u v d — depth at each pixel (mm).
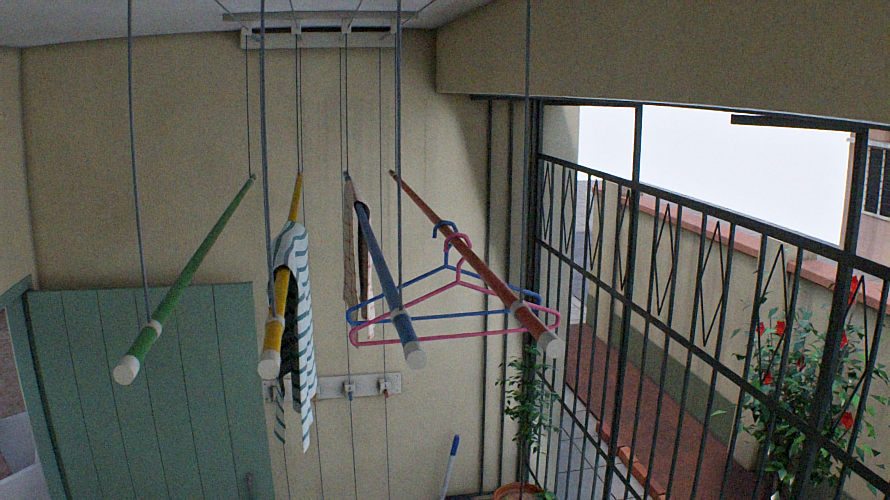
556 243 2728
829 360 1057
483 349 2772
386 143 2483
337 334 2620
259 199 2430
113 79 2204
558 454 2497
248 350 2396
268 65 2321
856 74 497
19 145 2131
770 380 3382
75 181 2257
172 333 2318
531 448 2945
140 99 2245
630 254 1857
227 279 2474
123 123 2251
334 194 2487
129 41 629
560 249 2415
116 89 2216
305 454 2716
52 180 2234
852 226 995
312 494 2769
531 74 1371
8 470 4245
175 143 2313
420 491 2878
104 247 2339
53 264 2306
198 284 2316
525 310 773
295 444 2696
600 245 2064
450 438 2842
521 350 2811
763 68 629
